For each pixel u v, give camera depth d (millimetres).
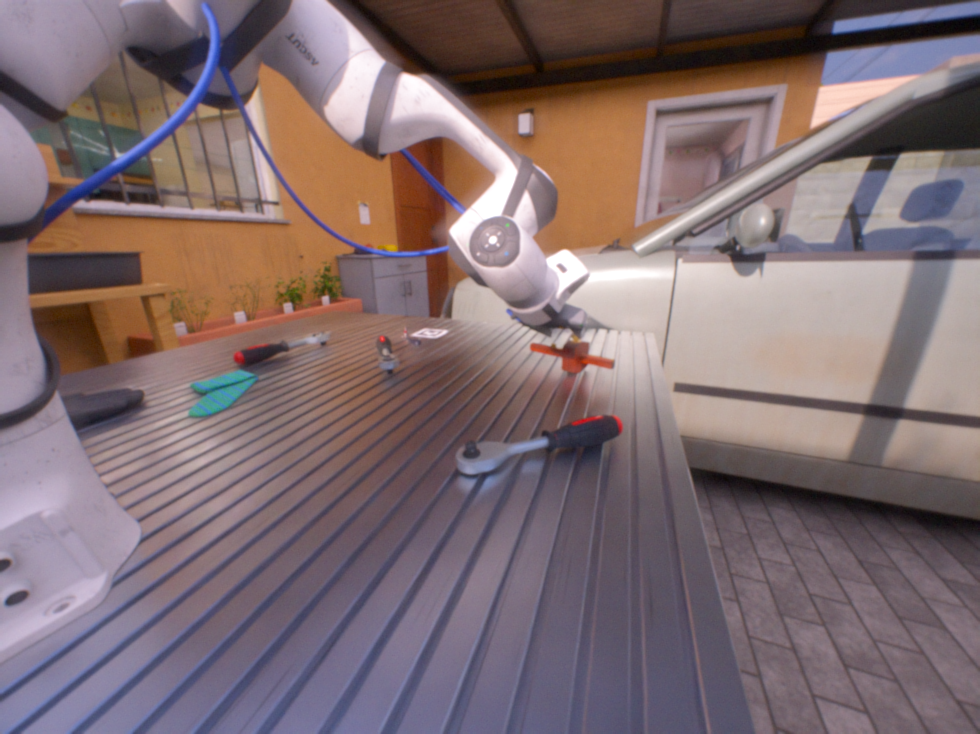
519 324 1279
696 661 254
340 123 455
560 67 3232
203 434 557
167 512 396
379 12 2565
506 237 442
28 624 270
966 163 4310
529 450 487
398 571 323
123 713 227
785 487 1508
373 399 692
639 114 3133
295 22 401
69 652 261
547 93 3326
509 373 806
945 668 870
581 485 436
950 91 931
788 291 1038
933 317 942
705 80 2916
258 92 1996
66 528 287
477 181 3782
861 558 1170
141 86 3336
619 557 336
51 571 286
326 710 228
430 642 274
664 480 463
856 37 2521
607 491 425
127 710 228
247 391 717
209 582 314
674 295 1141
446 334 1148
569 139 3374
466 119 477
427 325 1279
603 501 426
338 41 419
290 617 284
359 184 2747
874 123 975
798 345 1058
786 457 1176
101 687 240
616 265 1197
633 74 3023
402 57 3063
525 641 266
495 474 457
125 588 309
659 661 253
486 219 460
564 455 497
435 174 3897
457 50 3073
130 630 276
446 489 448
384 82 436
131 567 329
